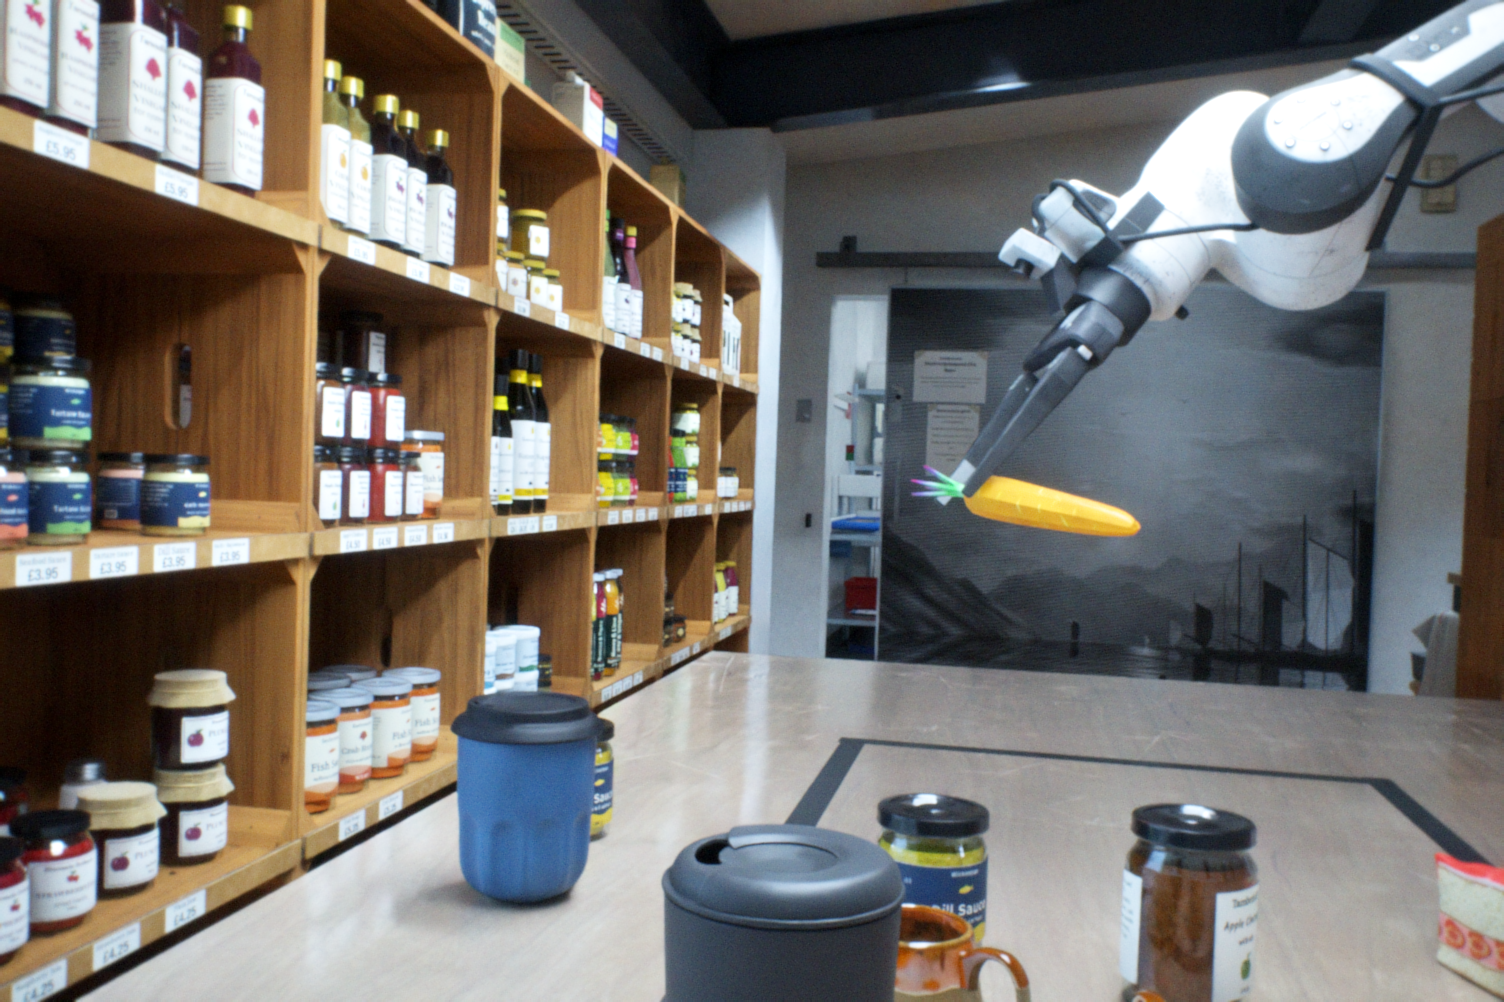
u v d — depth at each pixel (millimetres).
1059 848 985
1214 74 3864
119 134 1209
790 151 5356
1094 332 935
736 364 3885
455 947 742
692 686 1664
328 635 2025
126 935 1195
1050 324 5328
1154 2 3835
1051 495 912
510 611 2932
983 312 5381
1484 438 3362
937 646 5442
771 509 4258
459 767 815
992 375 5378
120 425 1514
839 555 7550
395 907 805
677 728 1391
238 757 1491
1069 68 3887
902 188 5516
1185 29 3819
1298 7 3745
